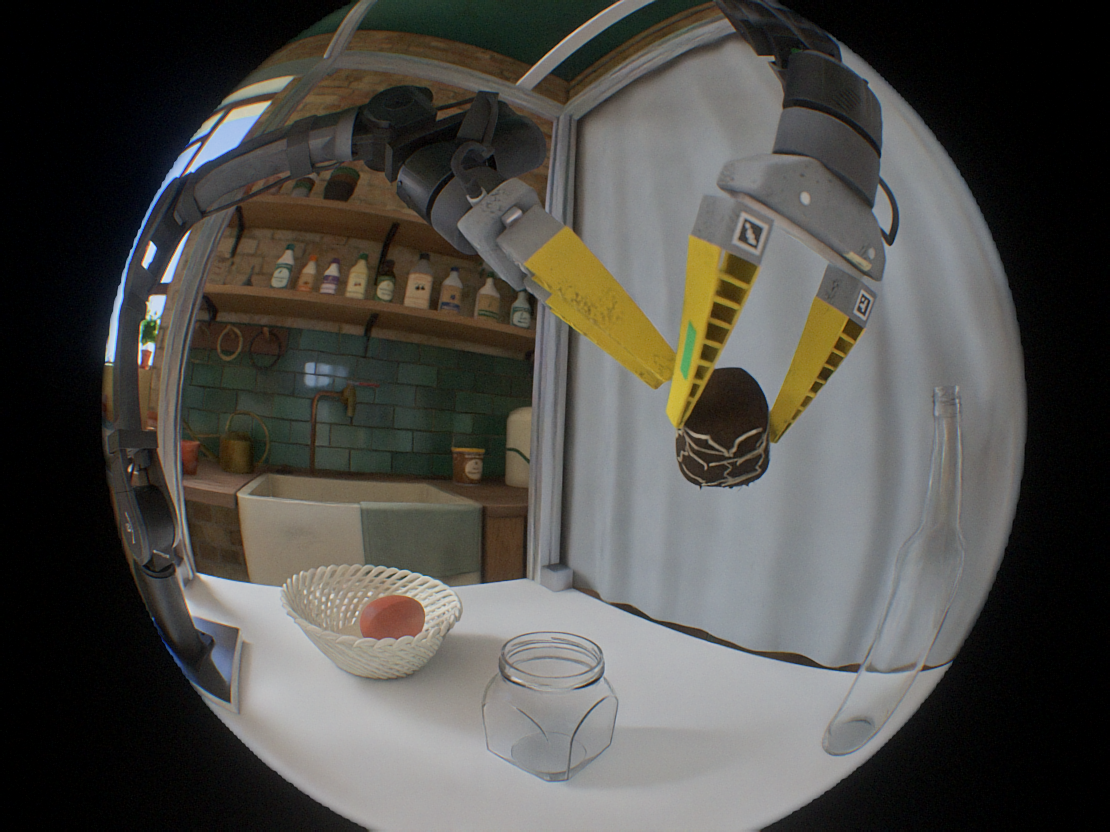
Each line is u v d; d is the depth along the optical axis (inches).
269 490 33.01
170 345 9.71
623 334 7.19
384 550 27.30
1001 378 4.34
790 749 5.11
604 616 18.11
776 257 13.86
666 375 7.28
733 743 6.53
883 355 9.93
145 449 5.72
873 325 10.18
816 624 10.82
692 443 7.14
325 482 38.30
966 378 6.52
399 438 49.16
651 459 19.53
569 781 5.77
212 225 10.79
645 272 20.76
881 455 9.73
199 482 19.23
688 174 18.37
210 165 4.71
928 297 7.75
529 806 4.55
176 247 5.64
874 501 9.66
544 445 23.65
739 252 4.99
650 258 20.32
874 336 10.15
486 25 47.04
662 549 17.85
